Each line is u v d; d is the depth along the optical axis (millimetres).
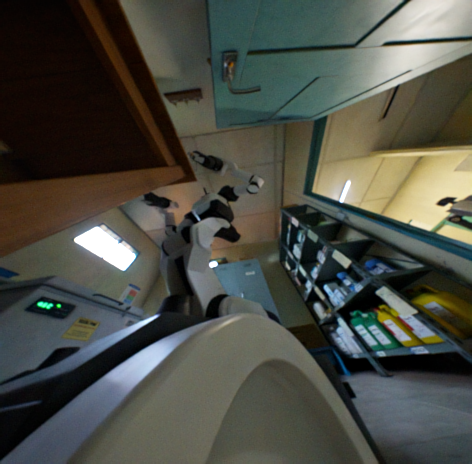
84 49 287
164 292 2608
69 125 364
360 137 2166
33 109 337
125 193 175
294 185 2146
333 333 1516
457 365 813
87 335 995
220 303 335
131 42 288
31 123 353
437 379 645
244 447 53
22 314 750
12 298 778
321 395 84
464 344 489
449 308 655
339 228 1424
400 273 776
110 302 1211
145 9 341
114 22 270
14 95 318
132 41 288
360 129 2087
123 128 382
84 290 1051
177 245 466
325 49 420
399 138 2250
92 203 130
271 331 92
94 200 133
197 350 51
